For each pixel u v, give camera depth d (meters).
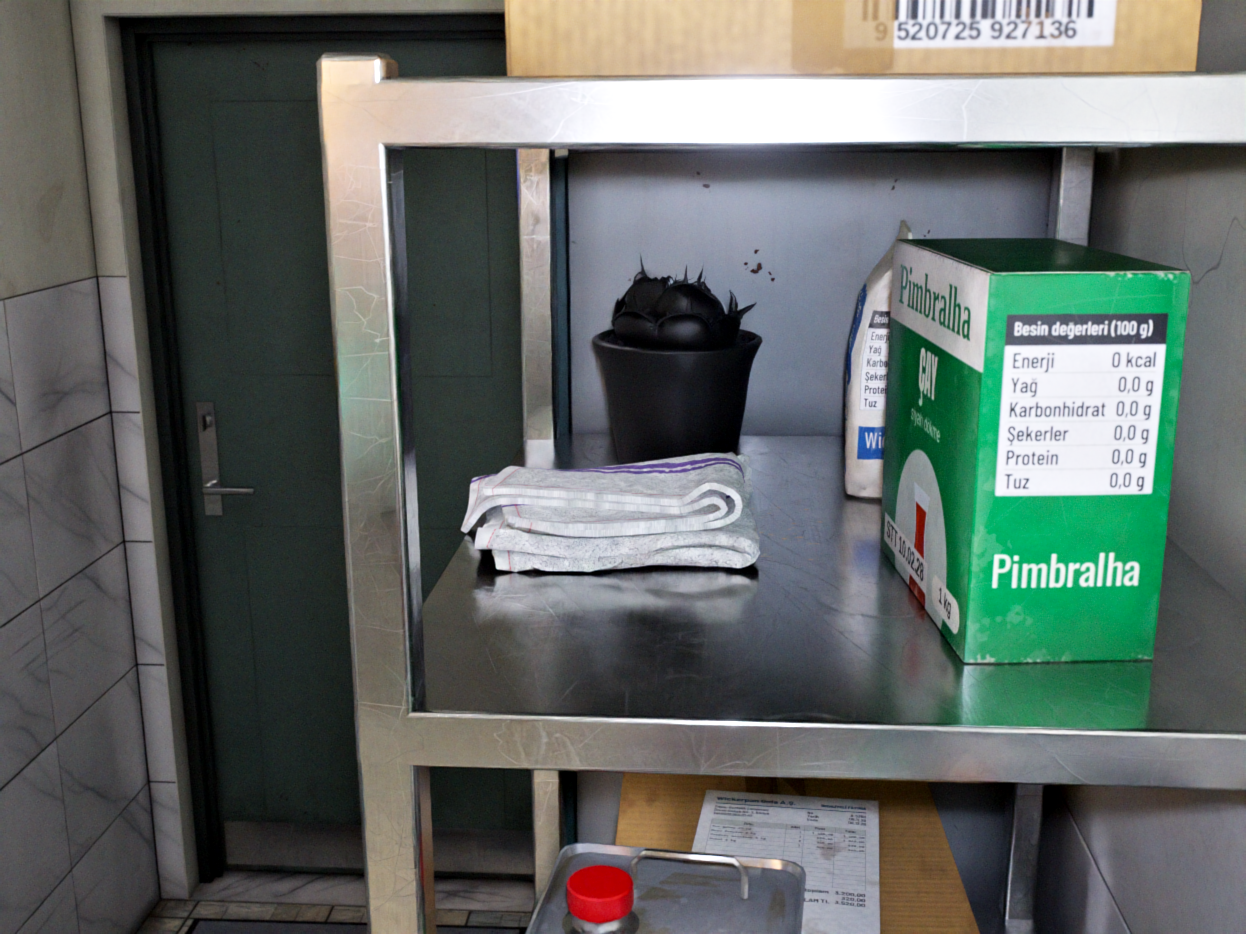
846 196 1.159
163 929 3.167
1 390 2.531
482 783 3.283
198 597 3.204
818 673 0.683
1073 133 0.554
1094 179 1.105
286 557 3.171
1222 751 0.617
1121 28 0.610
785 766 0.634
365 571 0.624
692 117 0.563
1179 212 0.963
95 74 2.803
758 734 0.631
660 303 1.025
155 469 3.058
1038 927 1.349
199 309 3.038
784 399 1.207
